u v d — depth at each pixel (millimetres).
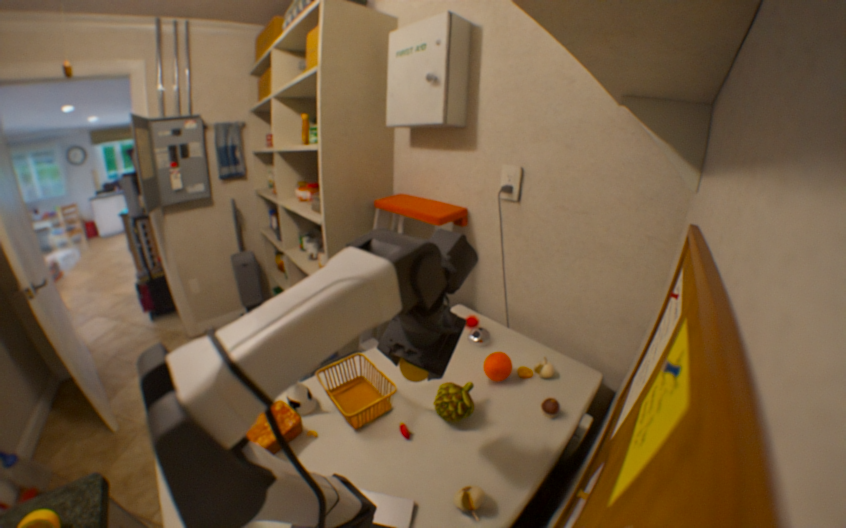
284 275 2194
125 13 957
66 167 3554
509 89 835
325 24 871
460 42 839
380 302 237
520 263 987
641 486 107
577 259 832
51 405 1021
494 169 964
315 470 480
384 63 1109
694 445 77
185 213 1733
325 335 206
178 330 2008
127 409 1202
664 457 101
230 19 1398
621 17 205
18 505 199
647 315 705
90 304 2107
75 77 938
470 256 357
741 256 124
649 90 416
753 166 129
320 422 594
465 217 1085
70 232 3113
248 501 147
